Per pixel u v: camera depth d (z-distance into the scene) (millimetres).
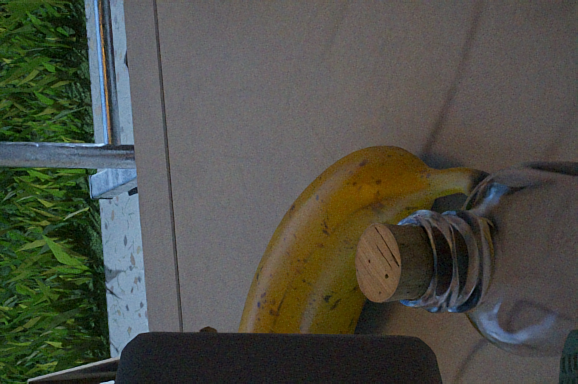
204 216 580
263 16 545
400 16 475
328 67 509
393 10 478
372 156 445
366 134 490
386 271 302
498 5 435
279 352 155
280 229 469
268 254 474
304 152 521
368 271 307
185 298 593
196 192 586
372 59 487
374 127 486
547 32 417
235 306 560
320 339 158
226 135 567
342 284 462
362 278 309
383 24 482
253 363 152
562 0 412
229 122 565
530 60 423
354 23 496
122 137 2376
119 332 2381
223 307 568
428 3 463
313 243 455
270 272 471
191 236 589
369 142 489
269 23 541
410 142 470
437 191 429
